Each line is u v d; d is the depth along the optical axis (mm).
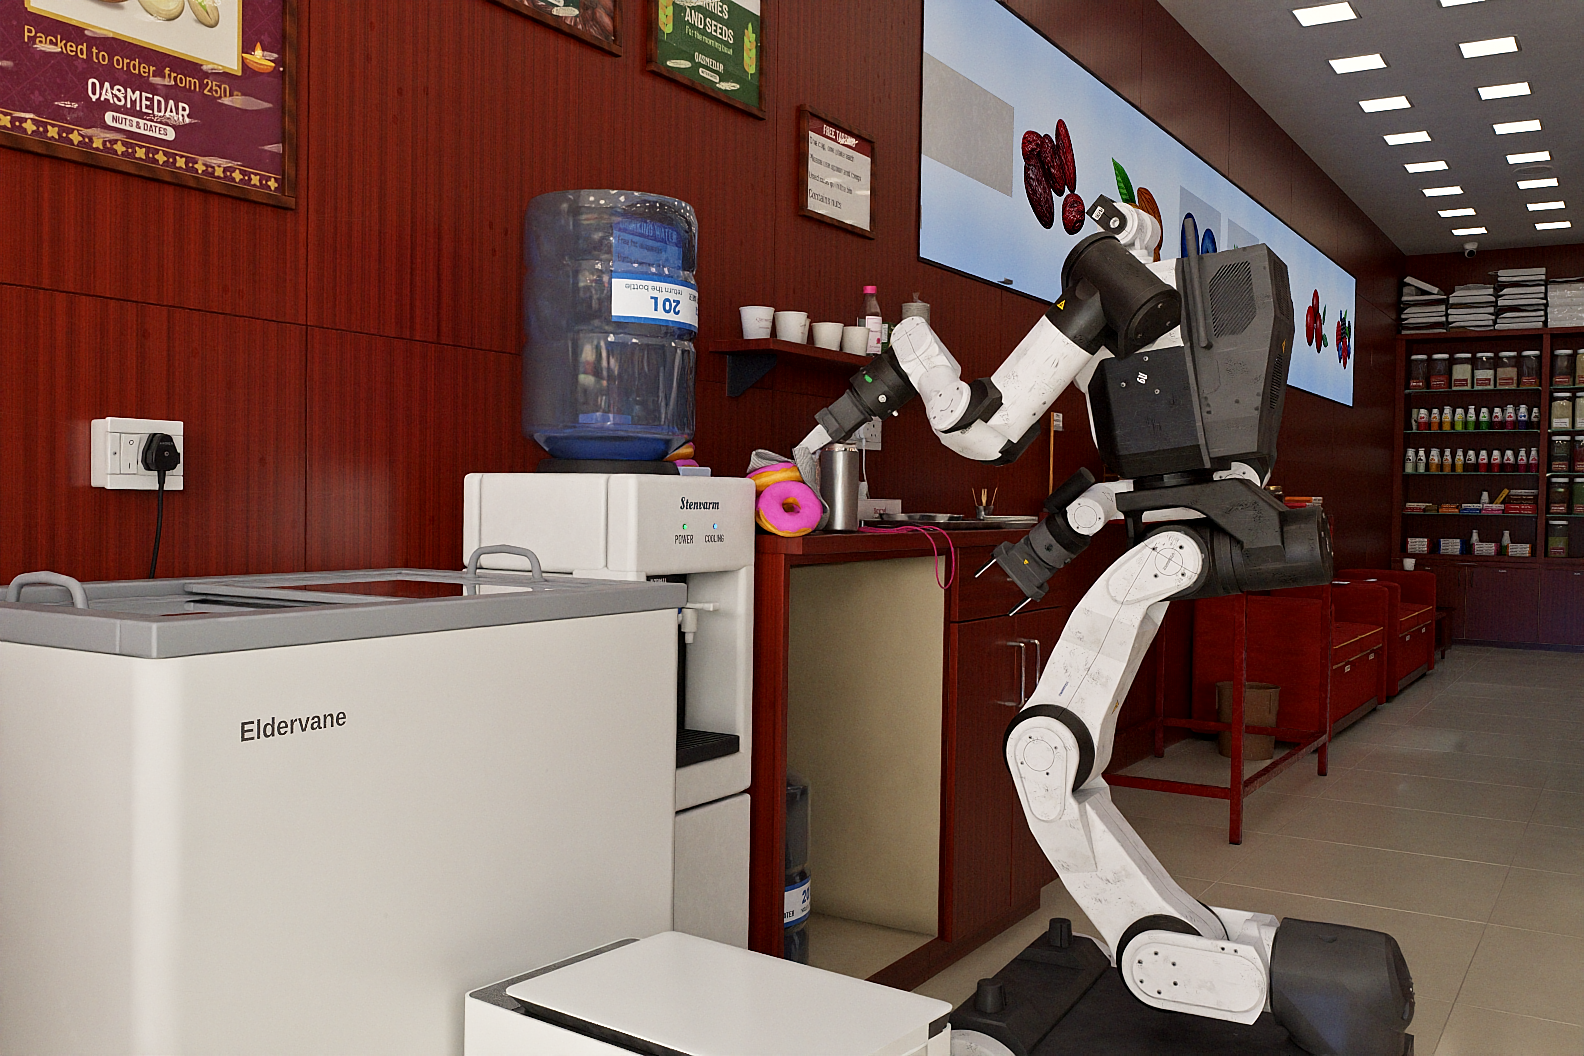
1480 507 9944
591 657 1615
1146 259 2119
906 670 2818
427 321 2168
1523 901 3456
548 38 2385
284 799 1256
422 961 1404
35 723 1232
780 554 2261
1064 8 4407
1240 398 1981
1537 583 9623
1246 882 3590
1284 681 5535
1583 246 9770
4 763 1258
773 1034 1294
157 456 1716
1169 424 2019
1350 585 6679
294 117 1929
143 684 1155
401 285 2122
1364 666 6294
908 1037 1303
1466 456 10157
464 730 1445
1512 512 9727
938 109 3667
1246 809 4452
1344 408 8492
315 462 1994
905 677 2820
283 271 1940
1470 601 9841
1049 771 2113
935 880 2790
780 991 1407
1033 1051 2027
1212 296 1997
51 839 1221
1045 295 4335
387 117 2090
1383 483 9772
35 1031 1237
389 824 1362
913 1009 1363
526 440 2365
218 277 1853
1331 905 3395
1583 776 5097
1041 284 4305
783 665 2264
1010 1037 2016
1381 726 6186
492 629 1476
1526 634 9662
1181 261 2009
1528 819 4374
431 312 2175
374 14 2064
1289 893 3494
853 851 2887
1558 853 3946
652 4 2604
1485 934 3183
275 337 1931
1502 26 5417
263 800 1237
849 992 1407
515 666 1507
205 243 1835
